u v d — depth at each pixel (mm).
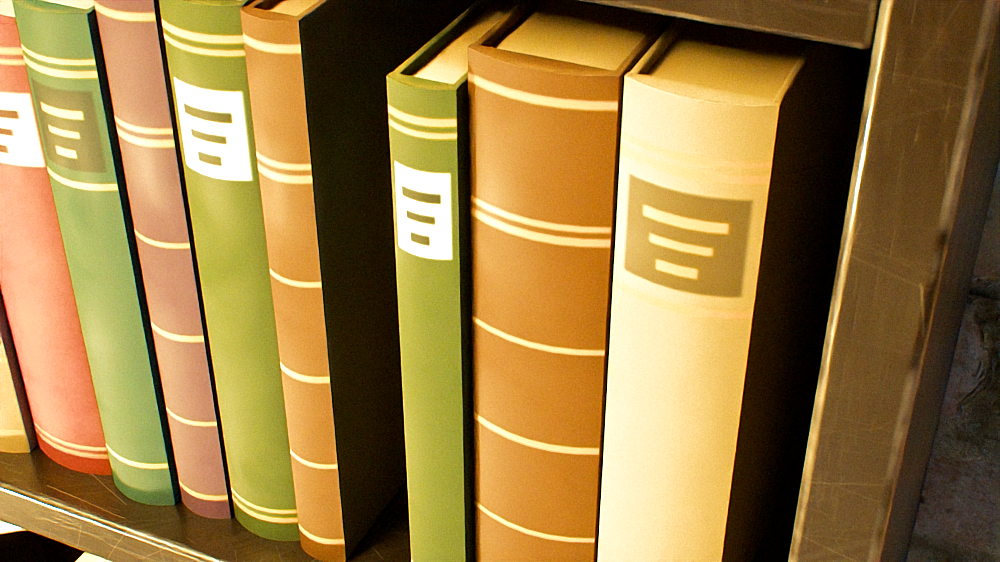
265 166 384
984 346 596
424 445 412
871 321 295
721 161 323
